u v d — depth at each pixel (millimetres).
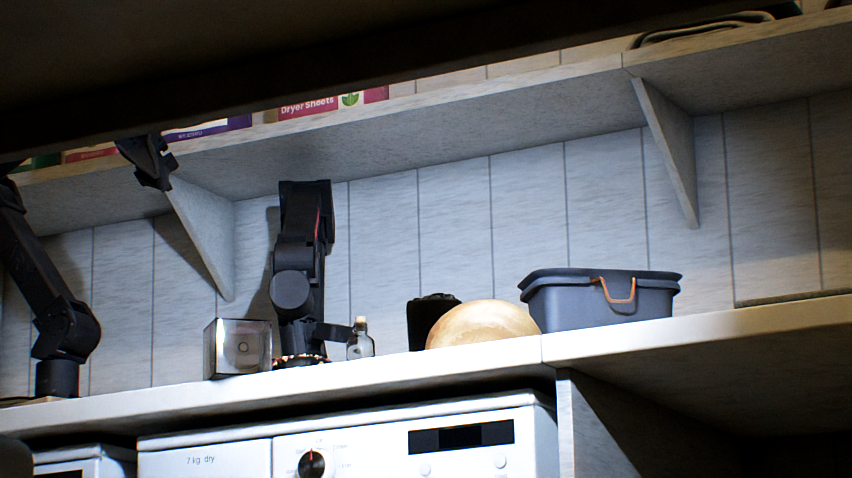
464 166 3297
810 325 2239
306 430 2595
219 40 1358
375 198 3366
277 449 2604
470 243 3258
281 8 1305
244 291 3452
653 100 2966
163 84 1428
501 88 2980
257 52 1381
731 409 2711
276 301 2939
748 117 3074
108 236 3622
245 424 2640
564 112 3076
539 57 3276
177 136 3324
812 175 3004
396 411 2534
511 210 3236
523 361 2399
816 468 2900
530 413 2442
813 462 2904
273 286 2946
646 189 3129
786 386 2561
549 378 2481
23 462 1155
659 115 2980
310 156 3262
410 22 1333
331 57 1363
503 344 2417
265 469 2606
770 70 2918
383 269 3327
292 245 3032
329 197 3246
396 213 3340
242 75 1396
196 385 2620
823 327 2234
